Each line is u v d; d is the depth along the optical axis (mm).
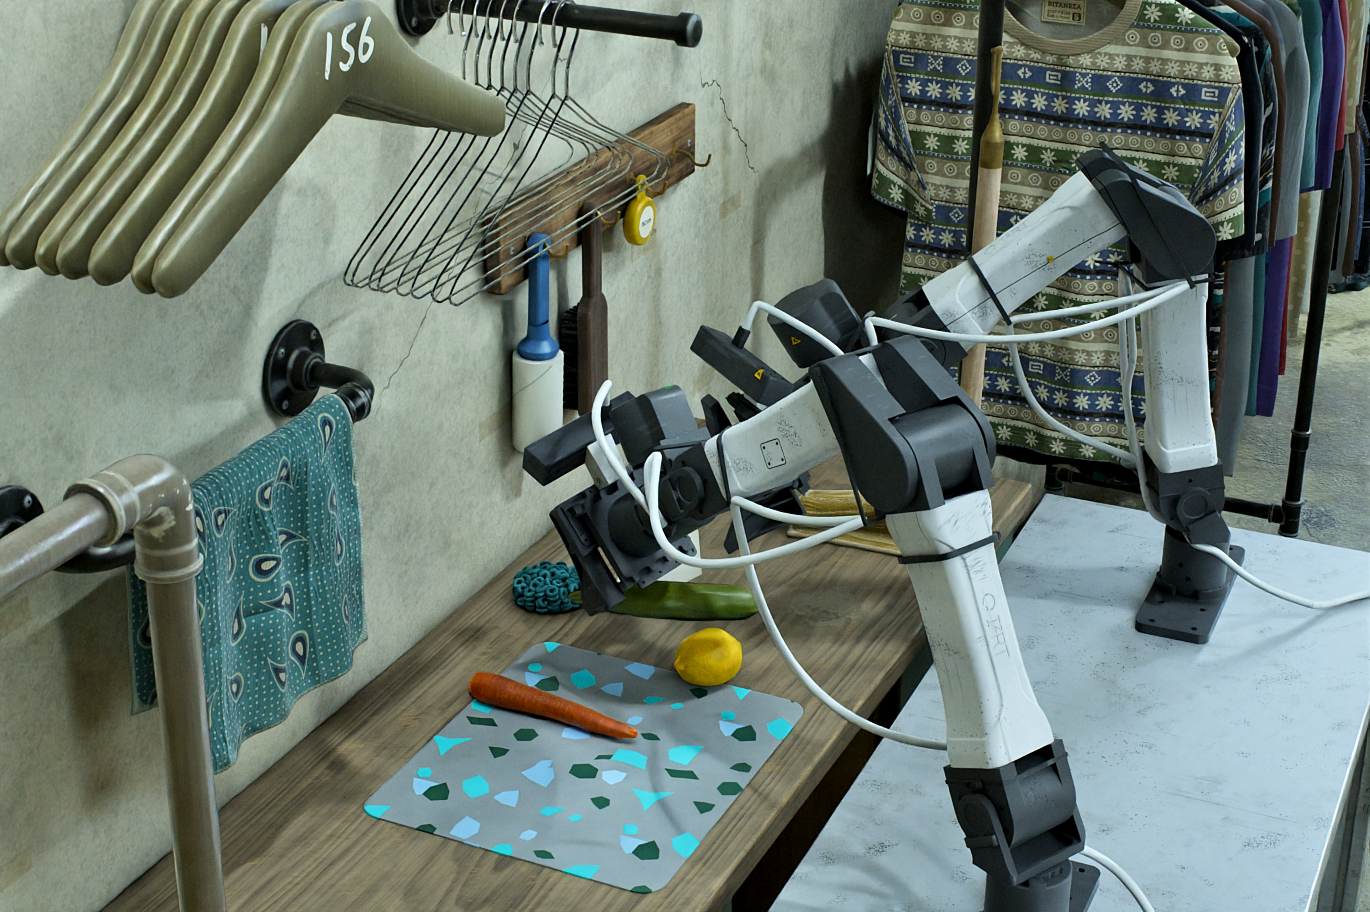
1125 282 2083
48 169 1484
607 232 2393
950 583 1612
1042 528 2314
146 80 1530
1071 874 1647
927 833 1809
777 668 2126
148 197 1450
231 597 1691
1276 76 2767
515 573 2299
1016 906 1637
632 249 2458
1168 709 1987
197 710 1253
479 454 2220
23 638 1631
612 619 2211
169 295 1409
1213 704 1996
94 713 1725
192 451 1780
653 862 1834
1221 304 2858
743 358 1974
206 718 1263
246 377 1830
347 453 1800
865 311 3205
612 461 1852
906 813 1835
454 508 2193
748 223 2747
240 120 1476
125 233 1435
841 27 2916
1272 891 1740
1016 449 2995
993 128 2396
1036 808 1622
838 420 1633
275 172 1485
